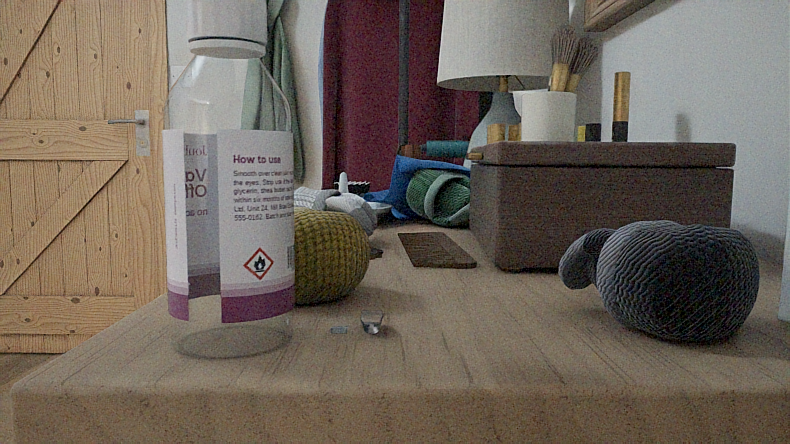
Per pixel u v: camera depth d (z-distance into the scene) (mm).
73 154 2549
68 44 2520
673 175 396
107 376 211
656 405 206
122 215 2599
